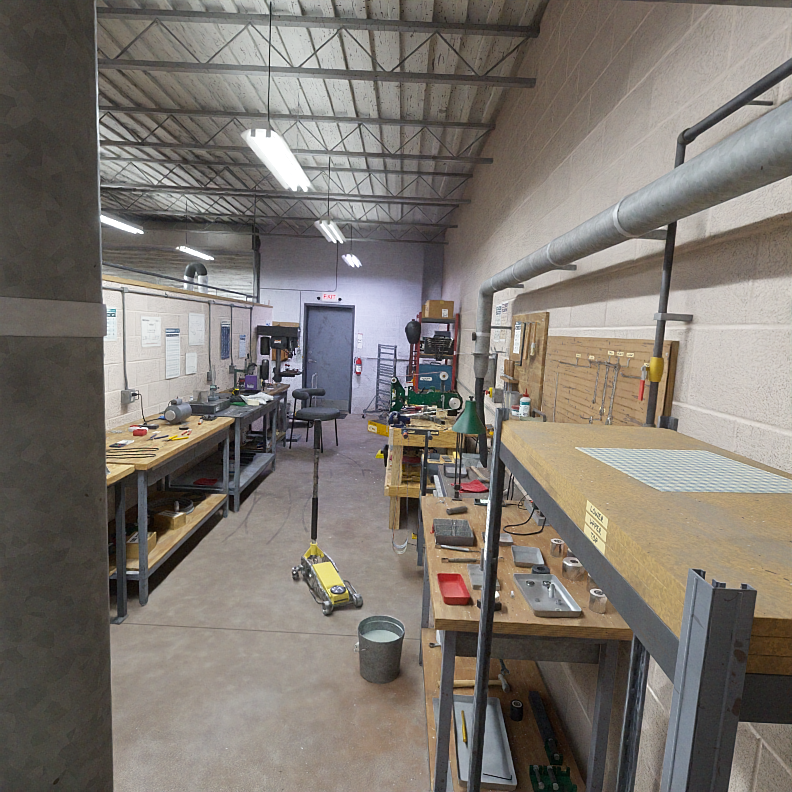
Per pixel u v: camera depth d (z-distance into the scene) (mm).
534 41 3328
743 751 1082
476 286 5424
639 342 1595
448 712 1621
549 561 1973
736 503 701
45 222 344
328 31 3357
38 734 381
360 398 10577
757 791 1036
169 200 8537
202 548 4010
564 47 2648
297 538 4285
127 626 2954
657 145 1594
